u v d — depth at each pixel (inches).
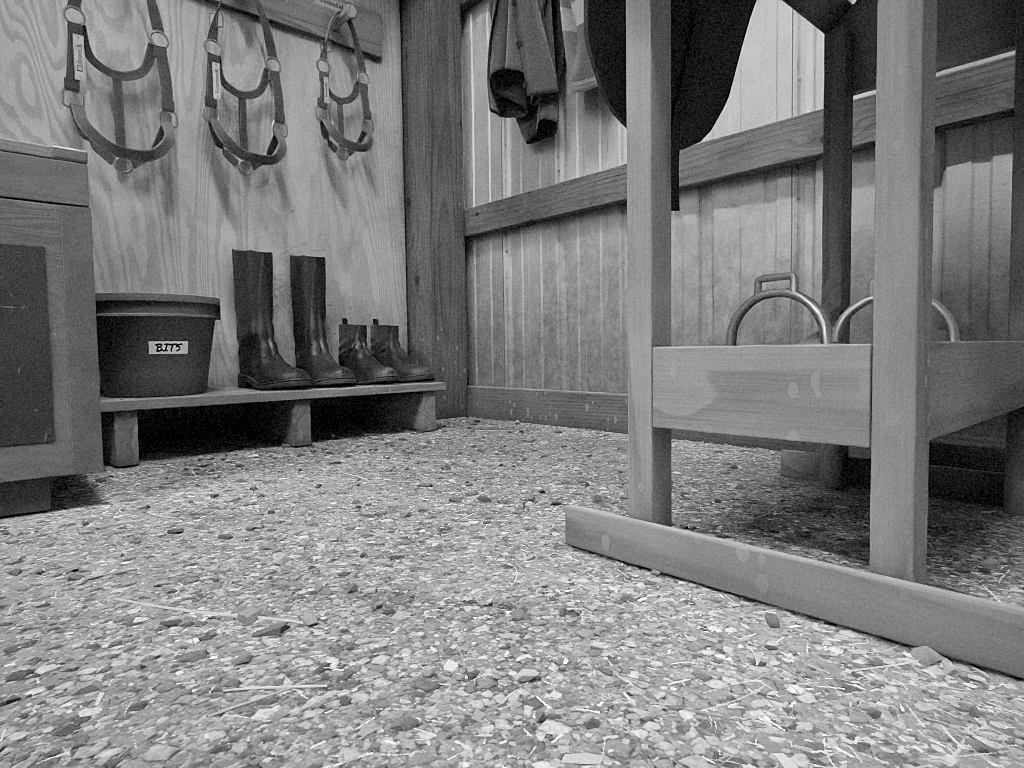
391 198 79.67
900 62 18.11
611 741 14.20
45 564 26.71
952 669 16.79
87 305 35.94
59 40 56.46
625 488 39.75
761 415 21.63
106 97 58.97
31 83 55.21
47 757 13.88
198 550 28.36
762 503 35.43
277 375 59.11
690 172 57.40
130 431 49.56
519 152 75.95
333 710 15.58
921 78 17.79
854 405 19.43
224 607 21.99
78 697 16.29
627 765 13.37
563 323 72.70
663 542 24.23
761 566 21.38
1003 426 41.43
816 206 51.16
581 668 17.49
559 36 68.64
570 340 71.26
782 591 20.88
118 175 59.78
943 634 17.56
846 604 19.42
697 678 16.86
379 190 78.50
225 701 16.04
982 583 23.18
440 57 78.30
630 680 16.81
